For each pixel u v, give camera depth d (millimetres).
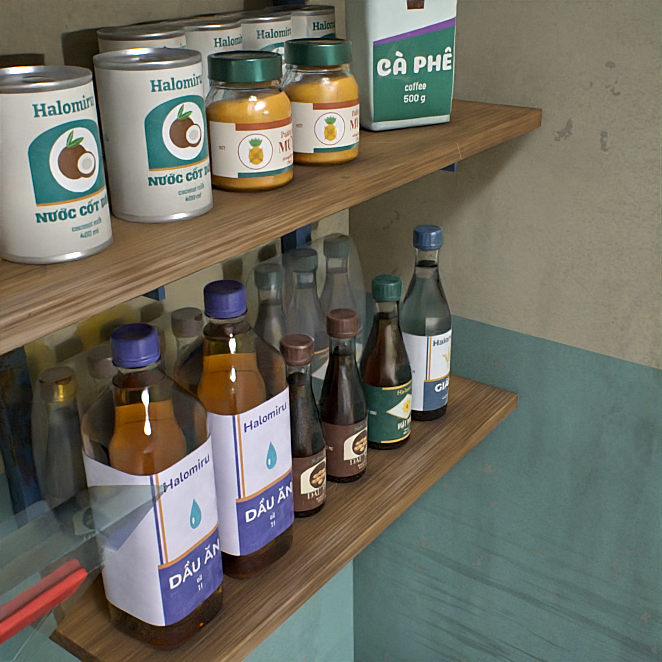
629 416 1055
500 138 907
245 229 618
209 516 725
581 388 1081
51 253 549
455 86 1039
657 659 1156
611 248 994
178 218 626
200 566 730
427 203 1120
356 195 720
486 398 1117
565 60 950
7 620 427
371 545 1413
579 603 1201
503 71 997
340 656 1508
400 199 1143
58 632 761
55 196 536
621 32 905
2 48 733
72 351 871
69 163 534
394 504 918
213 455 760
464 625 1350
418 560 1361
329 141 747
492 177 1052
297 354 830
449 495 1274
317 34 897
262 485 784
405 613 1422
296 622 1358
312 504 891
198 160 624
